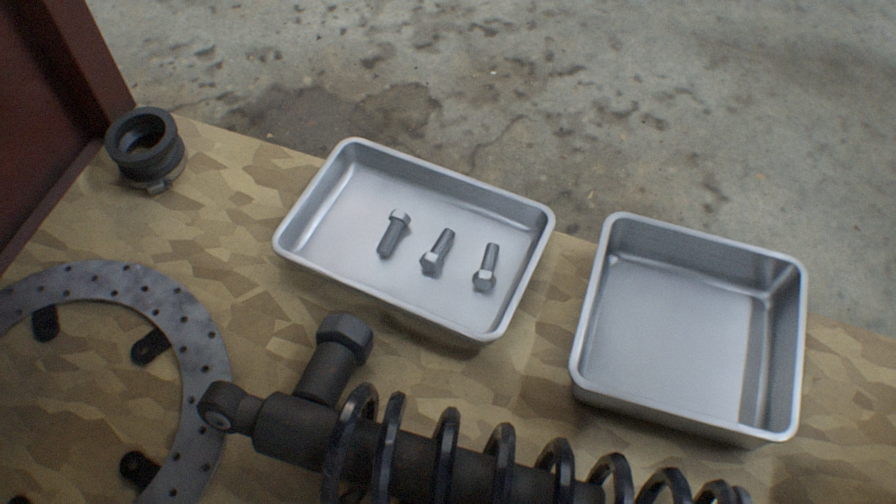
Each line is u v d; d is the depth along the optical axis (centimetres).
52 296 56.4
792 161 90.4
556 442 43.8
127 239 60.1
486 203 60.6
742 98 96.6
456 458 43.5
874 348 54.3
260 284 57.7
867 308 78.3
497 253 57.9
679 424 49.1
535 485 42.5
